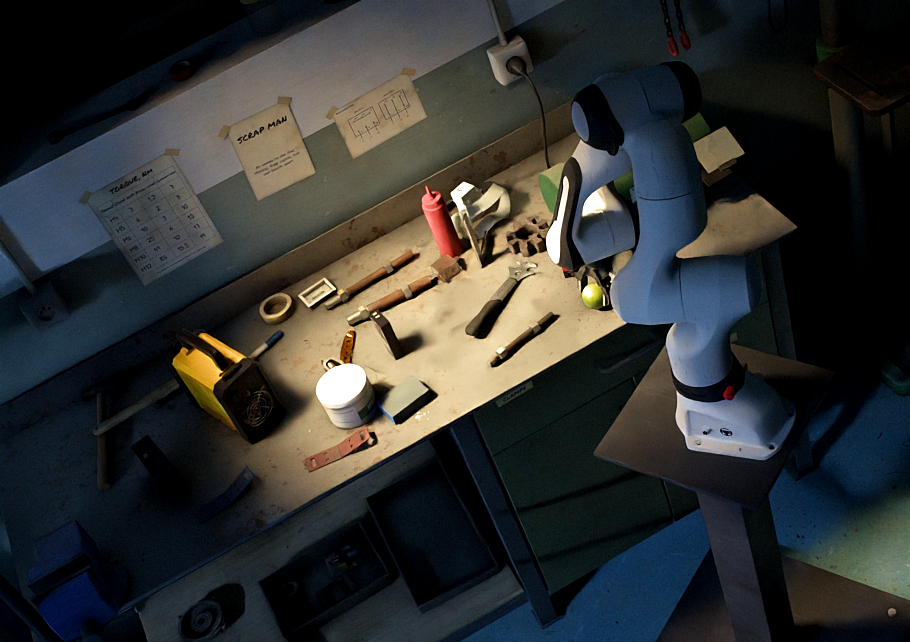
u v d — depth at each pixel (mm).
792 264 3906
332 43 2856
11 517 2886
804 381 2459
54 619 2470
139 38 2863
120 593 2621
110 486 2862
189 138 2847
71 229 2858
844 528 3275
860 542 3235
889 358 3527
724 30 3282
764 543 2727
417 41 2940
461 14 2946
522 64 2996
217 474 2792
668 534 3414
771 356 2523
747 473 2356
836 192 3801
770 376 2490
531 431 2860
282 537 3540
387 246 3143
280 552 3506
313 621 3277
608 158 2303
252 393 2778
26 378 3033
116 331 3060
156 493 2806
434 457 3575
